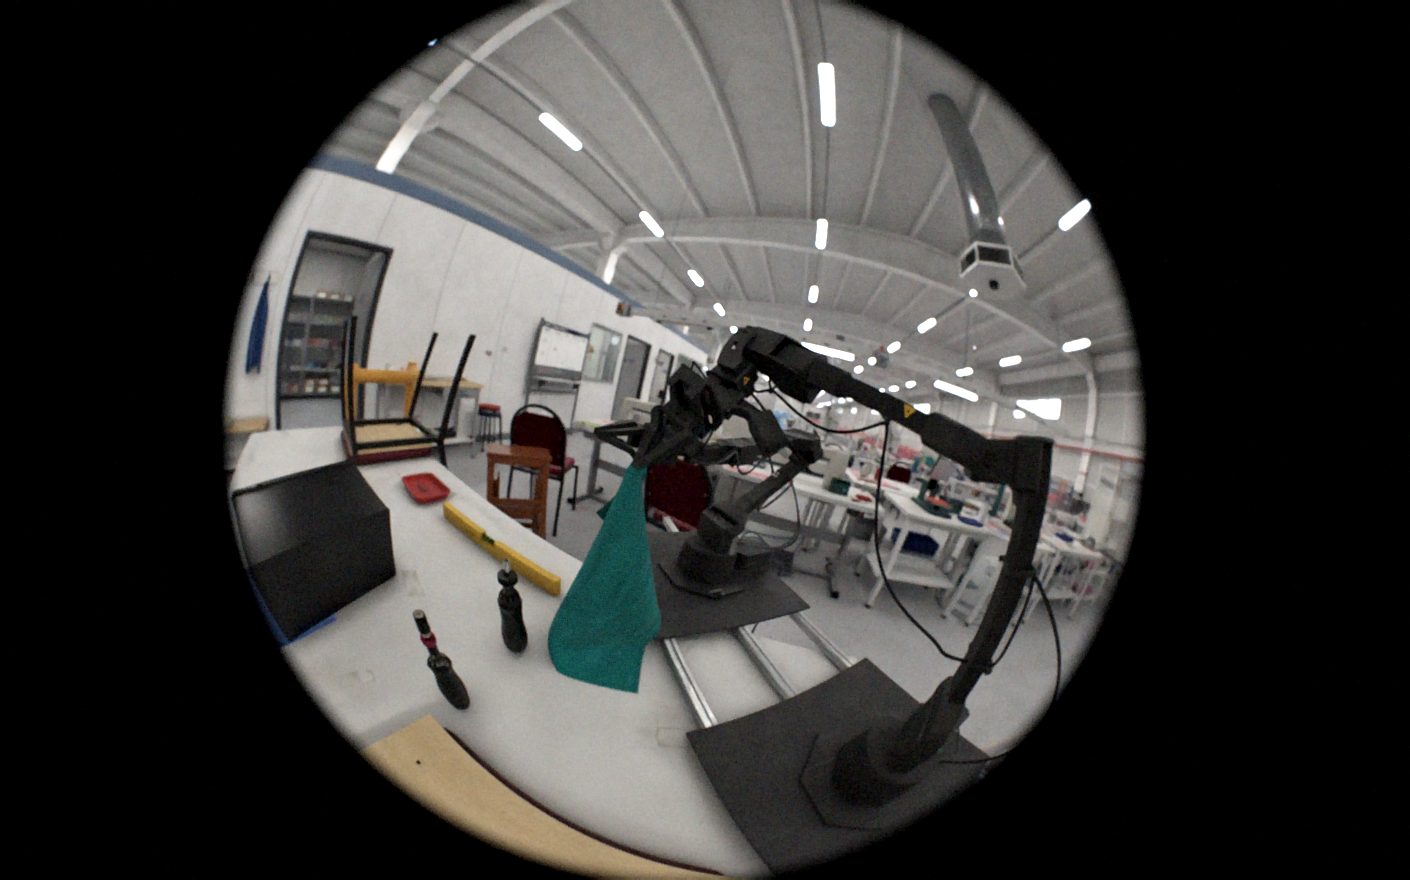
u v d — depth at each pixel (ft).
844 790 0.365
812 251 25.735
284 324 2.150
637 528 1.138
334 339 8.699
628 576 1.137
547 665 1.028
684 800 0.457
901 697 0.848
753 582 2.063
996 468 0.429
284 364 5.025
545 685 0.905
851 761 0.462
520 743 0.552
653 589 1.264
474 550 1.670
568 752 0.594
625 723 0.822
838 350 7.200
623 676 1.096
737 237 27.770
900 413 0.711
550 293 12.757
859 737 0.564
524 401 13.284
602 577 1.116
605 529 1.136
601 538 1.138
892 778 0.278
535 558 1.861
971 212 6.337
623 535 1.119
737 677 1.203
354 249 7.195
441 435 2.820
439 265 7.079
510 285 10.457
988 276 6.660
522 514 5.029
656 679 1.125
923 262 21.088
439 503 2.022
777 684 1.131
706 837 0.268
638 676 1.117
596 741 0.690
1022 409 4.973
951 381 6.020
